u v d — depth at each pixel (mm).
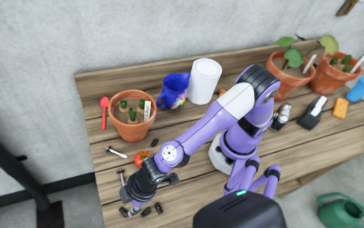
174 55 866
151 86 924
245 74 384
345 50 1261
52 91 809
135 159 702
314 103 926
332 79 930
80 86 799
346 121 936
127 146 765
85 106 852
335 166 1149
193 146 392
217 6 753
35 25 610
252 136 599
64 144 1091
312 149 831
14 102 792
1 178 1144
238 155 667
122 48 762
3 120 841
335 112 941
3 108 796
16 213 1379
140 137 749
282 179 746
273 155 799
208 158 768
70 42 683
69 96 855
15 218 1362
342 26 1072
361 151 848
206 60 853
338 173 1770
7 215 1368
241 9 795
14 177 1033
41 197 1268
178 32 786
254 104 396
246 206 221
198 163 753
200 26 796
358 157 1882
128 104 735
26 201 1427
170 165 388
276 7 841
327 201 1620
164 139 796
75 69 767
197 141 391
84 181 1488
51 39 655
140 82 884
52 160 1168
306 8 897
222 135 706
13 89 748
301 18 934
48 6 583
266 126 572
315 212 1562
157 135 804
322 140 862
